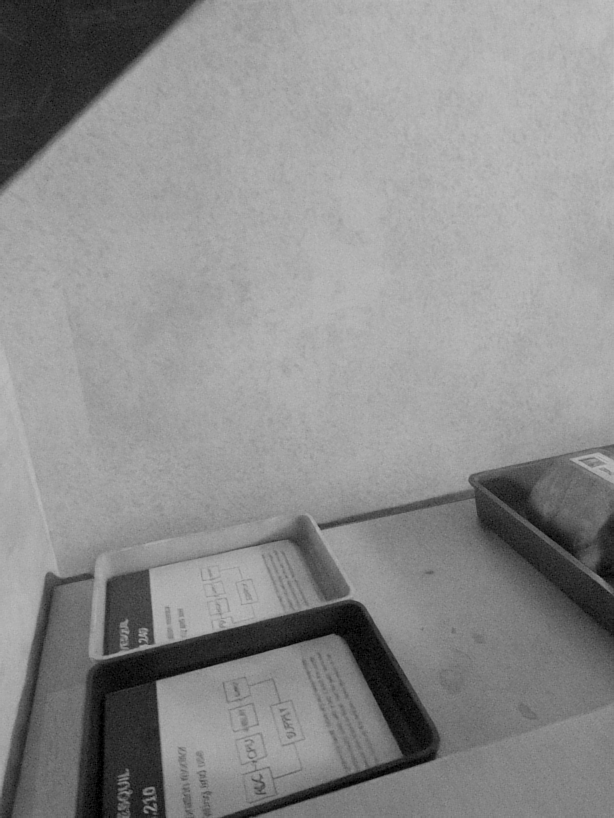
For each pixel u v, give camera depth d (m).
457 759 0.257
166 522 0.525
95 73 0.256
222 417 0.507
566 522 0.464
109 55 0.255
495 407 0.590
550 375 0.597
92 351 0.457
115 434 0.484
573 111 0.508
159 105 0.414
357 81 0.448
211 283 0.466
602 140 0.526
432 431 0.577
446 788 0.245
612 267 0.575
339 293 0.501
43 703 0.358
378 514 0.592
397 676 0.331
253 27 0.415
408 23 0.445
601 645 0.380
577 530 0.453
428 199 0.496
